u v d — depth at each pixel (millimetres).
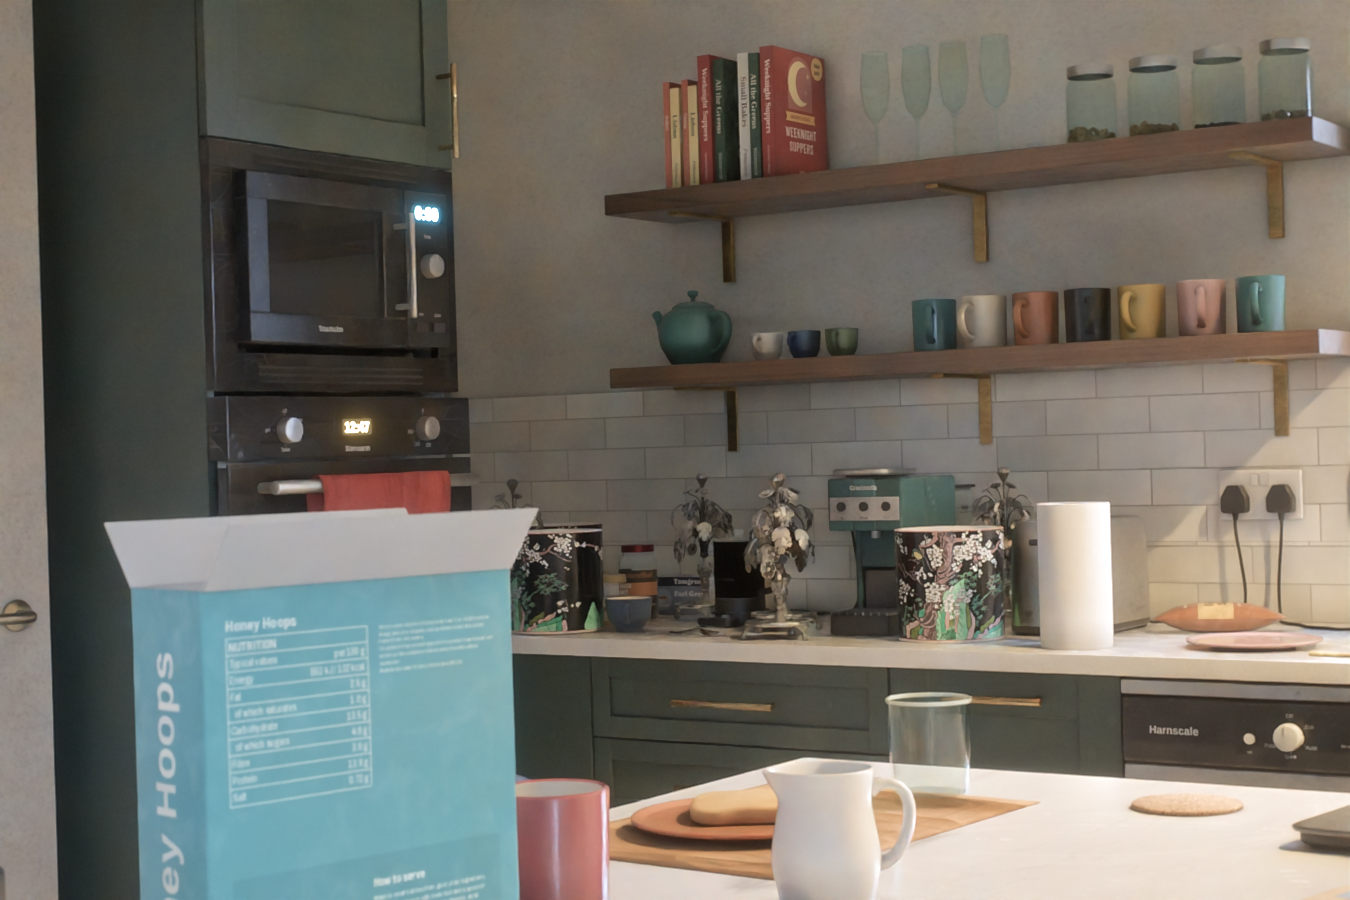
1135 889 1546
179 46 3410
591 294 4505
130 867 3505
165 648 1000
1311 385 3645
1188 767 3166
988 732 3371
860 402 4137
